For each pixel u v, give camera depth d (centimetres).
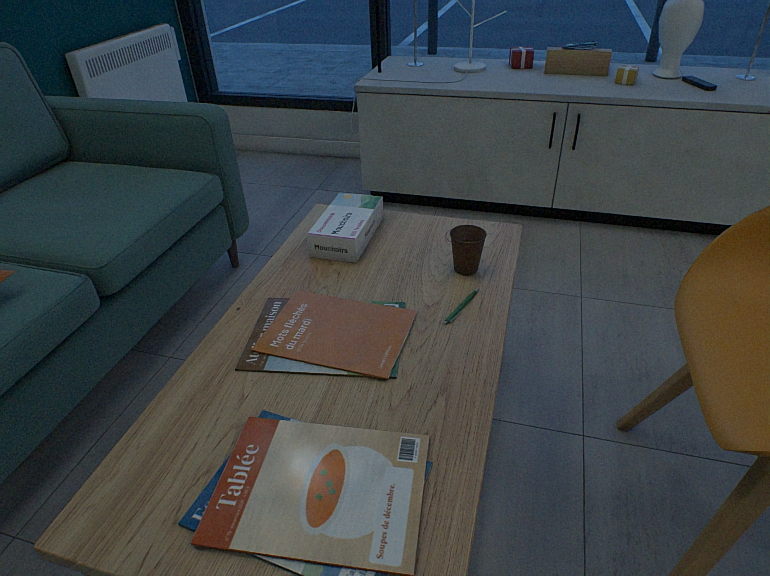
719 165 187.8
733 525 84.4
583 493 119.7
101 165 173.4
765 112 174.0
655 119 185.2
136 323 143.8
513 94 193.2
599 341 160.3
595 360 153.8
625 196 203.5
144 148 173.0
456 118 204.4
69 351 122.9
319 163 278.7
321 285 114.2
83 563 66.7
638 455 127.1
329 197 245.8
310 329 100.9
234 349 98.6
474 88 198.3
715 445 128.5
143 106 168.6
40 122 165.9
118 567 66.1
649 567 105.6
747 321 96.5
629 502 117.3
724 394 82.7
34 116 164.0
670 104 180.7
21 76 161.8
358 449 78.3
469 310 105.5
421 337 99.5
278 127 285.9
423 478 74.0
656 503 116.8
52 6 197.7
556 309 173.4
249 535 68.0
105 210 145.7
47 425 119.5
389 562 64.6
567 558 107.8
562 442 131.1
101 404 146.5
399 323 101.4
